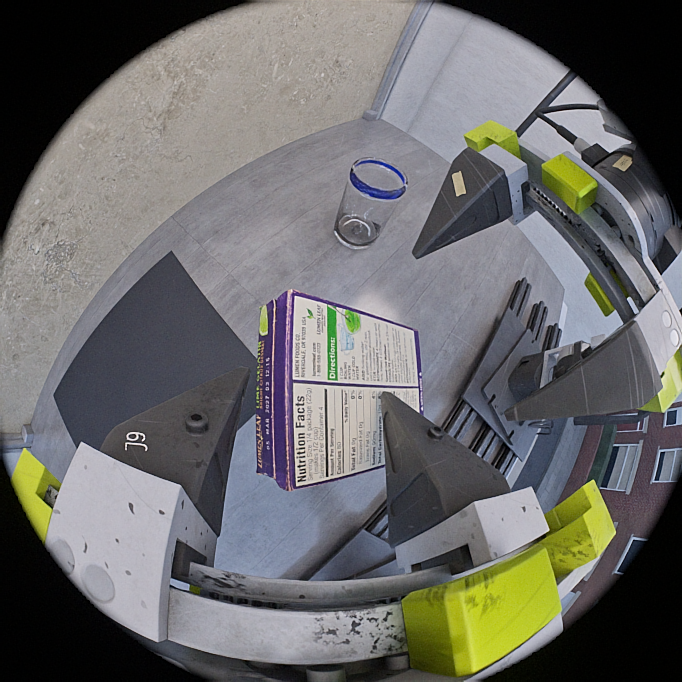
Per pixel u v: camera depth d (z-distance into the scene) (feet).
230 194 1.178
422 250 0.348
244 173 1.225
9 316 0.304
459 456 0.215
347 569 0.822
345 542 0.958
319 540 0.938
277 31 0.397
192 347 0.984
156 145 0.624
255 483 0.943
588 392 0.169
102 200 0.584
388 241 1.313
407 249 1.330
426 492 0.186
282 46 0.519
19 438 0.433
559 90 0.406
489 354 1.174
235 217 1.156
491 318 1.374
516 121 1.491
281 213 1.214
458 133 2.183
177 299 1.004
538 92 0.933
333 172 1.351
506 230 1.624
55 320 0.661
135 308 0.943
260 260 1.139
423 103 2.063
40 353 0.607
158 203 0.926
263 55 0.528
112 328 0.893
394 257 1.298
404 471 0.227
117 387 0.854
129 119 0.383
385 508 0.994
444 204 0.311
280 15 0.288
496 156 0.249
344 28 0.517
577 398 0.180
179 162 0.828
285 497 0.956
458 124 2.062
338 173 1.357
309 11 0.312
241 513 0.896
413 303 1.265
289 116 1.102
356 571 0.827
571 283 2.556
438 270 1.348
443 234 0.329
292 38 0.486
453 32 0.731
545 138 1.396
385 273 1.265
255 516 0.907
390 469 0.257
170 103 0.478
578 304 2.652
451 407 1.200
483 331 1.338
